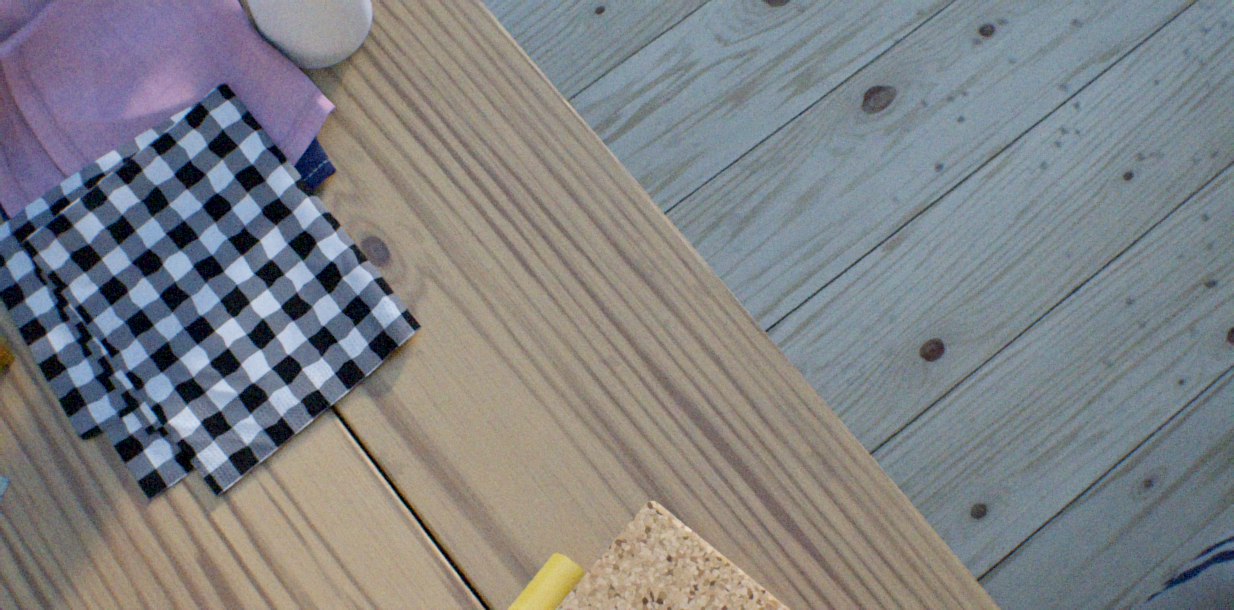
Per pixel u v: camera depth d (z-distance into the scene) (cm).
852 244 174.0
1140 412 168.6
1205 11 181.2
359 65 81.0
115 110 79.5
